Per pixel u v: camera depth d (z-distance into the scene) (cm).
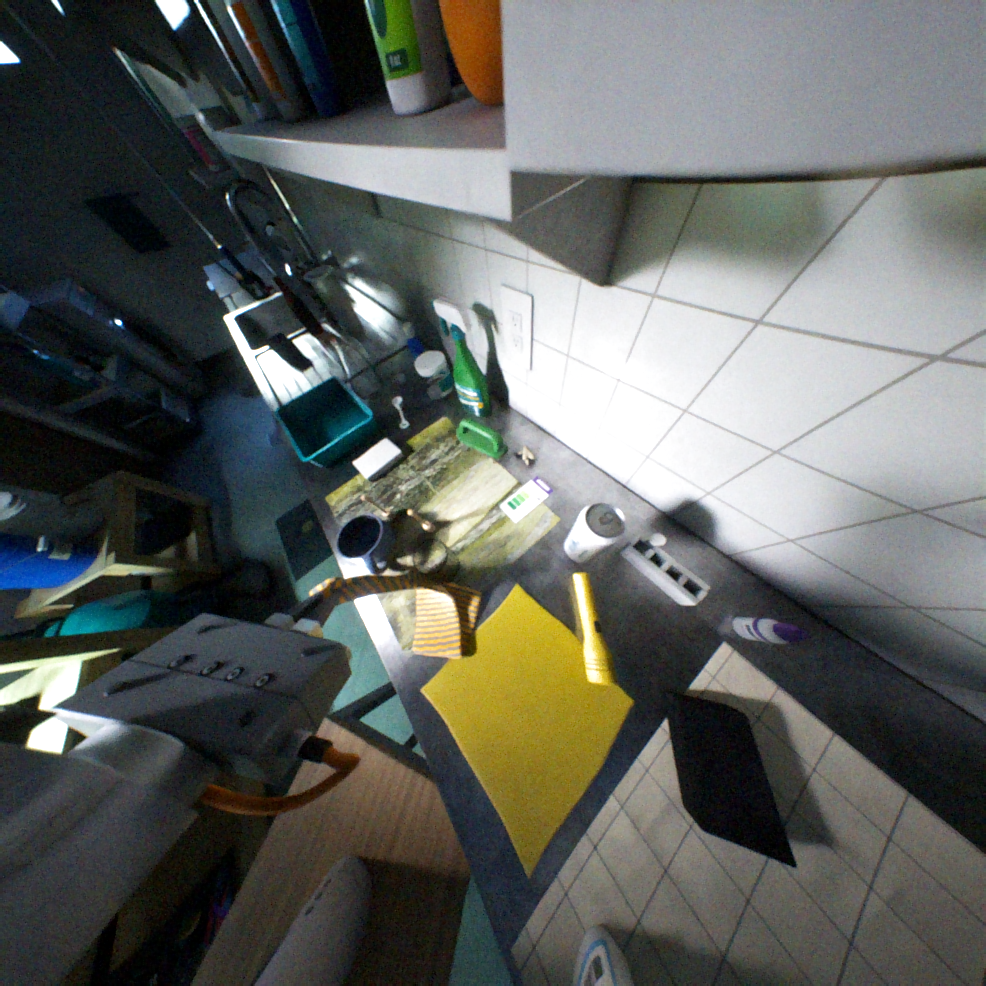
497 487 55.5
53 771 8.2
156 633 107.1
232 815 96.7
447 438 65.2
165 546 162.6
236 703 13.6
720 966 26.2
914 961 25.6
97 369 207.0
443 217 43.2
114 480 151.1
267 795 105.1
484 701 37.4
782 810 29.5
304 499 179.6
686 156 5.4
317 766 42.8
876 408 20.8
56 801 8.1
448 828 37.2
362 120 24.4
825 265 18.5
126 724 12.1
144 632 104.5
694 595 37.7
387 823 38.4
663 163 5.7
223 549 168.7
